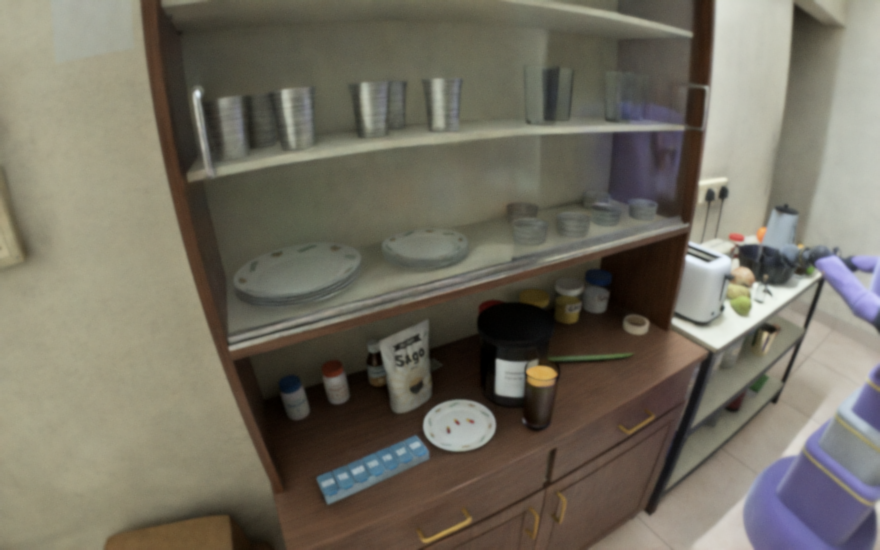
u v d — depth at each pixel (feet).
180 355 2.694
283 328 1.973
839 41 6.298
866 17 5.557
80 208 2.036
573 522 3.589
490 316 2.979
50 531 2.515
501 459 2.561
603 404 2.961
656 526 4.580
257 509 3.530
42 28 1.533
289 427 2.831
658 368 3.290
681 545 4.281
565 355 3.533
